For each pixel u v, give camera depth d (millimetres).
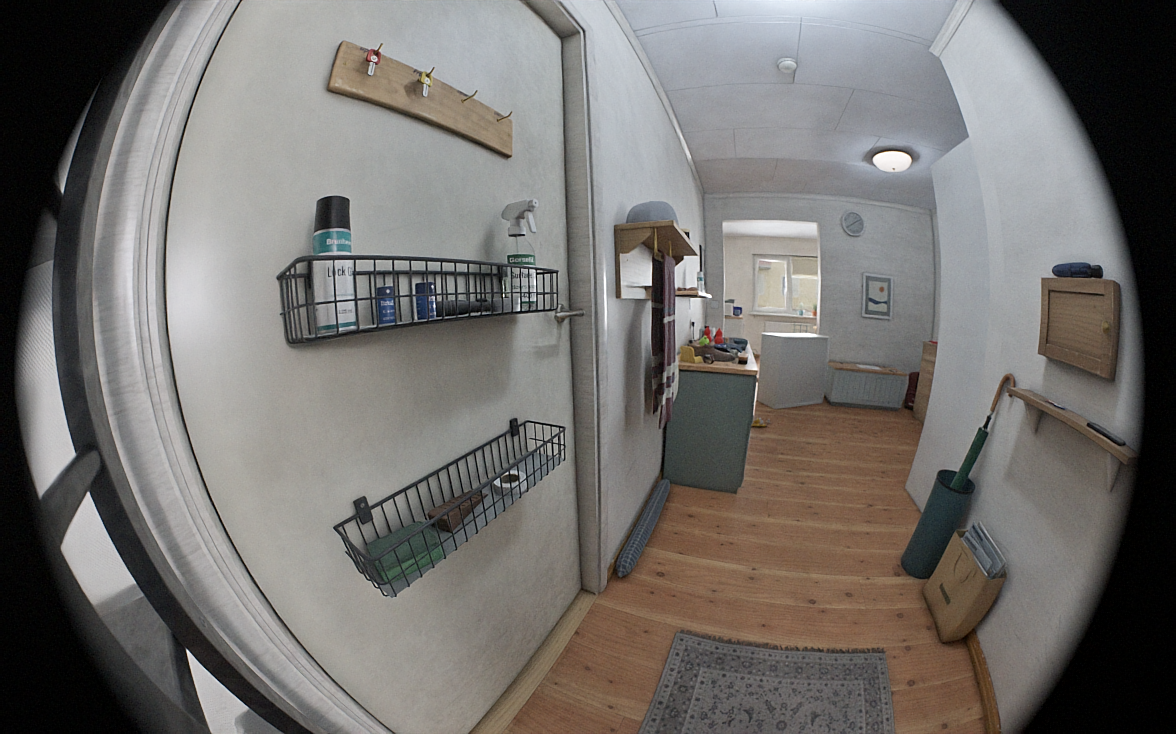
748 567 1129
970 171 553
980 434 603
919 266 2327
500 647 657
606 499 1021
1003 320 513
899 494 1316
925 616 555
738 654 740
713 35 892
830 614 780
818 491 1560
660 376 1143
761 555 1181
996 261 504
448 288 490
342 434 346
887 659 494
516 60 515
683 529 1439
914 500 1207
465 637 546
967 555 476
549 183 710
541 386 768
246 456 229
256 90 144
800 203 2898
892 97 820
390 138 336
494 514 495
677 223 915
